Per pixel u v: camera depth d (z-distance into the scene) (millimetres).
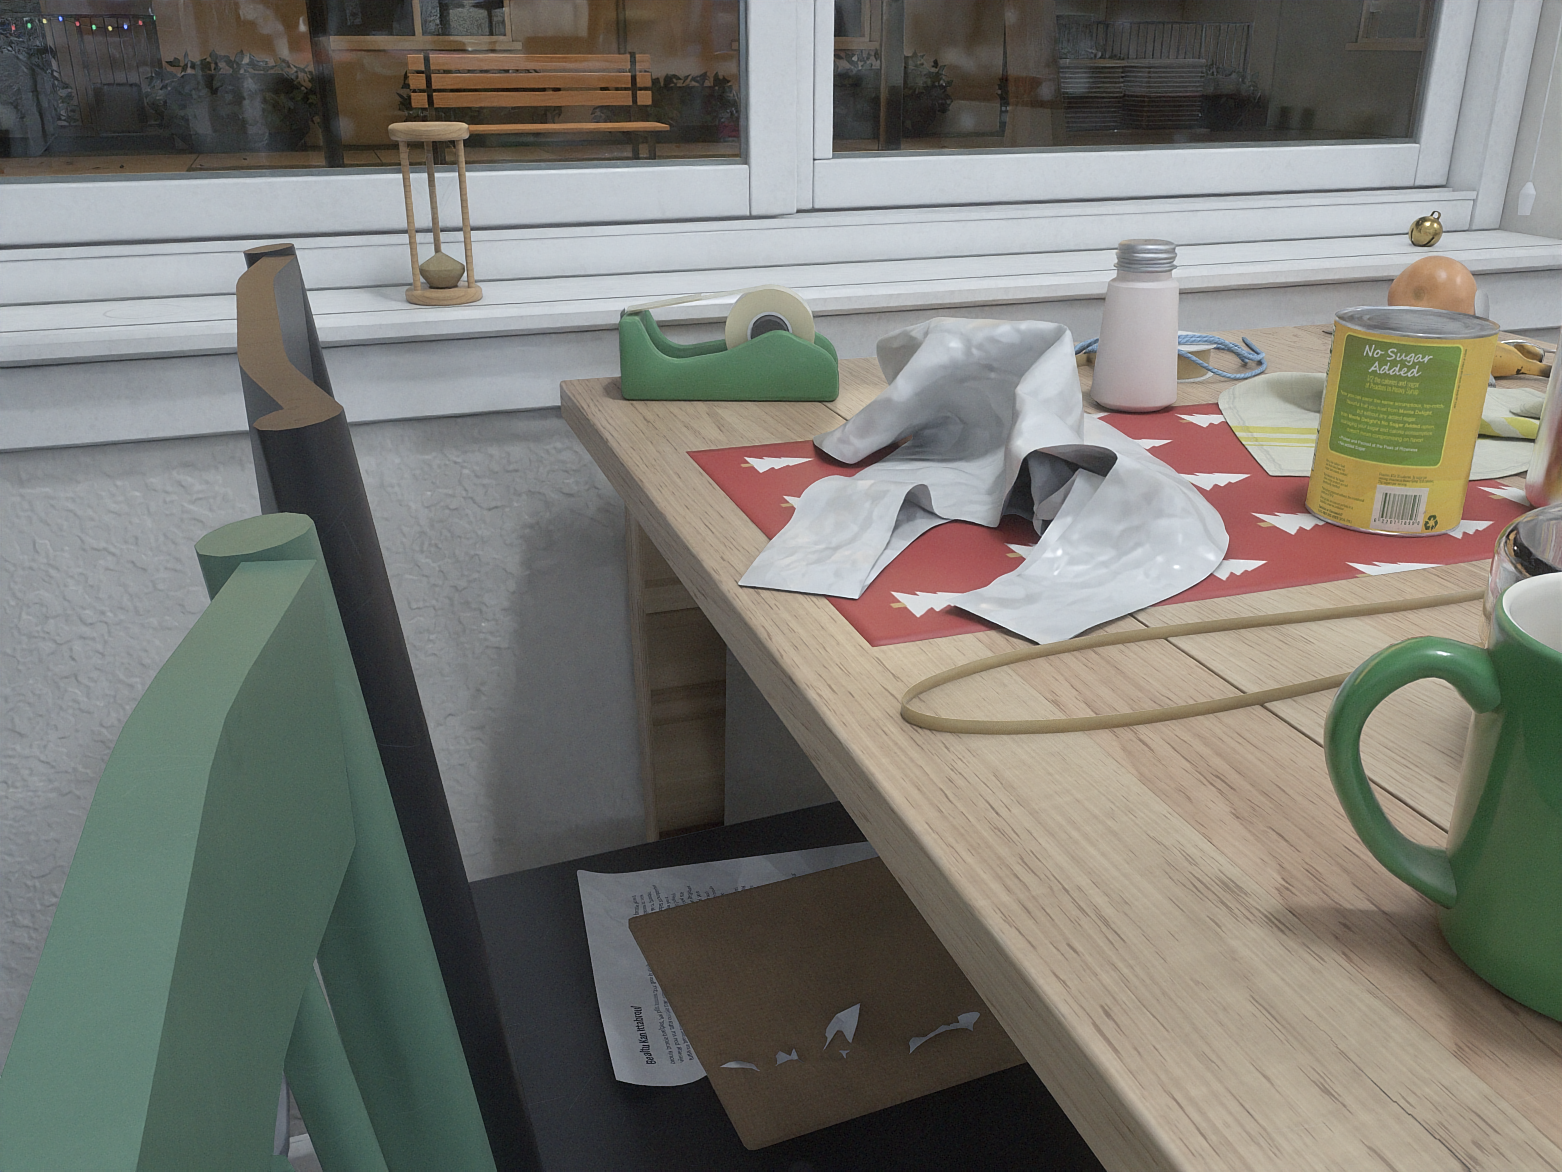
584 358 1022
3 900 1037
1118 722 492
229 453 974
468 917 471
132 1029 156
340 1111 292
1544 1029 343
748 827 977
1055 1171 681
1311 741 484
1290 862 412
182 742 219
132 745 218
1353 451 679
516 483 1051
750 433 858
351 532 406
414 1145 361
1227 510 718
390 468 1015
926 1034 768
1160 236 1270
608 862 935
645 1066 743
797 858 939
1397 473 669
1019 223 1219
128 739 220
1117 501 632
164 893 180
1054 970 364
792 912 875
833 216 1195
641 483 764
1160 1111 316
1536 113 1340
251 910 235
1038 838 424
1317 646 559
